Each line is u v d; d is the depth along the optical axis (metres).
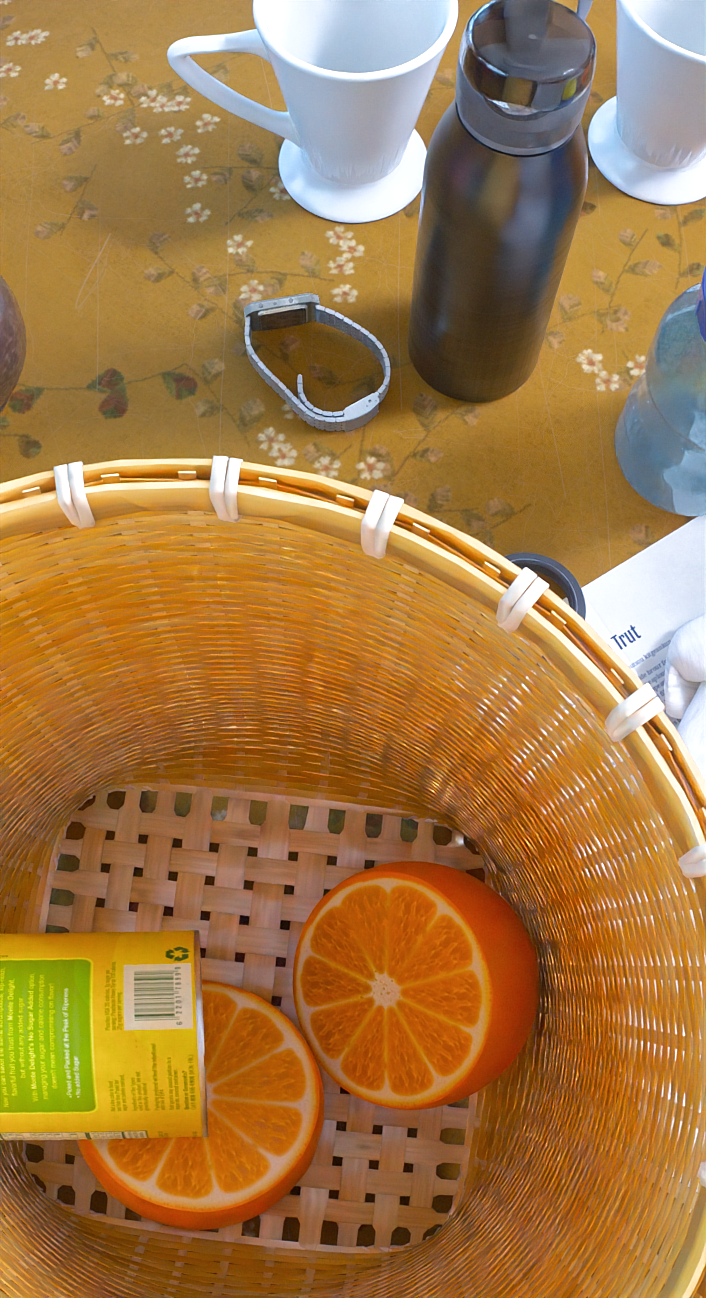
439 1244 0.511
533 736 0.370
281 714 0.526
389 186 0.671
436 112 0.699
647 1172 0.325
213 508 0.304
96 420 0.646
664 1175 0.310
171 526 0.326
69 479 0.292
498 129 0.452
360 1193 0.542
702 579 0.627
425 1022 0.491
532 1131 0.505
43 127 0.695
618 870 0.364
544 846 0.445
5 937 0.454
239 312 0.663
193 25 0.715
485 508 0.636
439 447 0.644
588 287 0.670
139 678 0.456
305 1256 0.533
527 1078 0.531
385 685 0.433
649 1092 0.345
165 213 0.679
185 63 0.588
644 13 0.623
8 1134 0.432
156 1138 0.475
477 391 0.636
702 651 0.589
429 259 0.549
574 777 0.361
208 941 0.569
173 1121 0.433
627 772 0.315
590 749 0.333
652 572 0.628
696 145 0.644
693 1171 0.289
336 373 0.654
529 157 0.466
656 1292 0.272
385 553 0.309
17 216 0.678
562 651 0.288
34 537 0.318
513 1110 0.534
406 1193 0.544
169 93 0.701
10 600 0.349
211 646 0.431
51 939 0.453
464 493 0.638
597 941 0.416
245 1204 0.465
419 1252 0.521
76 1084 0.422
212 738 0.562
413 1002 0.495
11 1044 0.420
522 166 0.470
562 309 0.666
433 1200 0.550
